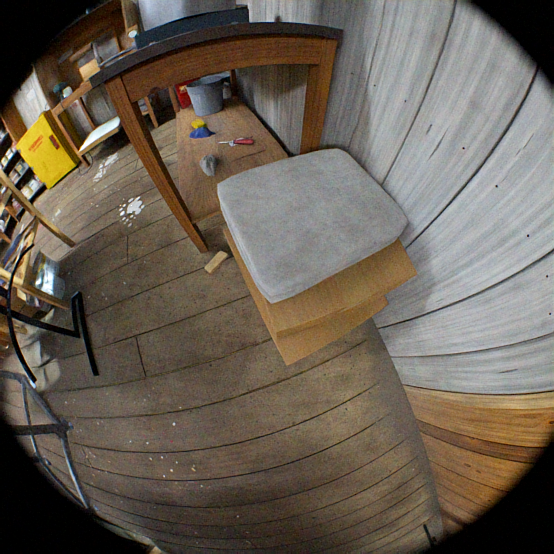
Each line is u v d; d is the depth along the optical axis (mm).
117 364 618
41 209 1050
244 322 744
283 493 427
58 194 1116
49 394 414
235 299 778
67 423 371
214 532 245
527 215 135
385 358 685
